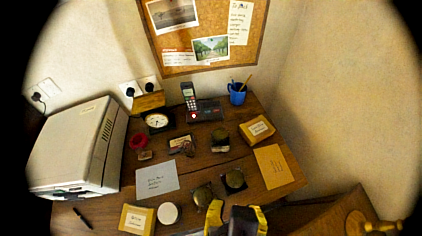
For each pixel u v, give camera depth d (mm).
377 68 240
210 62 496
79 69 323
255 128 497
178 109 599
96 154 297
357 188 320
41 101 291
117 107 459
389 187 238
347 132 387
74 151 265
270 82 720
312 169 602
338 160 441
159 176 407
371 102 283
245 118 578
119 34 309
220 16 363
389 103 230
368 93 287
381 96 249
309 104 547
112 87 439
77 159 252
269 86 746
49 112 361
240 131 515
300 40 487
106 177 313
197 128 539
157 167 426
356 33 262
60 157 246
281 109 770
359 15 229
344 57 331
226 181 334
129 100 520
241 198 378
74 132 303
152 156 447
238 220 83
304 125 608
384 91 238
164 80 509
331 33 343
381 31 192
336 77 384
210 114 552
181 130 527
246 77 638
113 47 331
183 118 566
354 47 286
